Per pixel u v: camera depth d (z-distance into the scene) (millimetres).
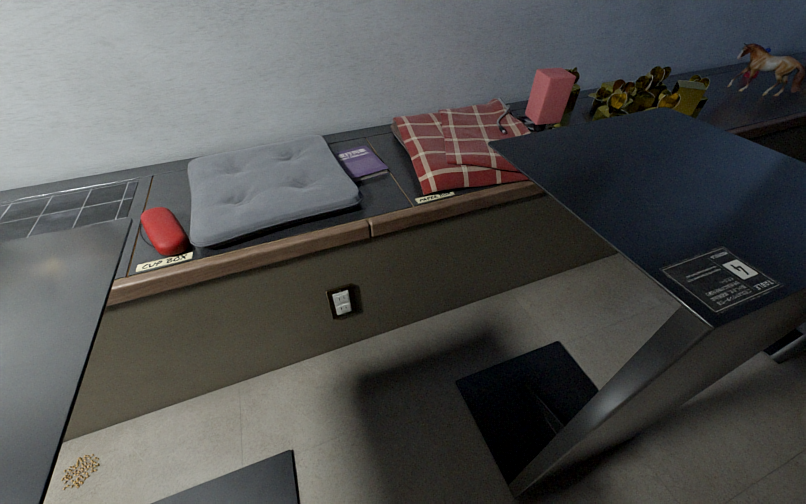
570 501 755
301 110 980
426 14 935
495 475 792
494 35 1044
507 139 497
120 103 816
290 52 876
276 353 932
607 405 398
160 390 855
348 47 918
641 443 838
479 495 764
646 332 1064
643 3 1162
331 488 776
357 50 931
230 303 749
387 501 758
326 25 866
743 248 328
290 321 864
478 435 854
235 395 932
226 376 917
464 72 1088
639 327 1078
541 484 758
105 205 792
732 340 341
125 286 618
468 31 1007
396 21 919
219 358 857
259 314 805
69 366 245
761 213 367
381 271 867
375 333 1052
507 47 1086
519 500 757
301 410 901
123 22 727
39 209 782
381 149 981
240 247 686
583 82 1292
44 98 760
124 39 745
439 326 1086
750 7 1353
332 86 968
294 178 801
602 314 1115
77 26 706
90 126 824
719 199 386
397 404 911
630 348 1025
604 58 1254
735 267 309
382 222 747
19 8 661
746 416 882
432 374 971
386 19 907
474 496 763
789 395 920
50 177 863
